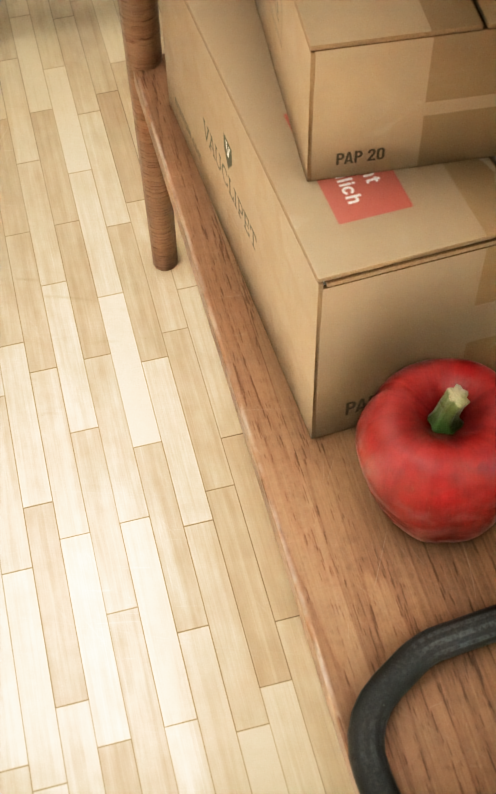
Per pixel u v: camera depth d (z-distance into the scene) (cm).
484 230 54.4
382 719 52.2
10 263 101.6
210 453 89.0
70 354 95.2
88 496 87.0
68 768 74.6
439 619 56.6
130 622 80.7
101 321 97.3
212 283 70.3
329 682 54.8
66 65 118.0
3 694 77.8
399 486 52.8
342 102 53.1
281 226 57.3
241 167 62.8
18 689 77.9
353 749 51.5
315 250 53.9
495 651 55.5
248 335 67.7
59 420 91.3
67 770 74.6
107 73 117.1
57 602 81.7
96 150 110.1
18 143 111.1
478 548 58.9
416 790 51.7
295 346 61.1
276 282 61.8
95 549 84.2
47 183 107.6
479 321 59.4
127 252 102.0
